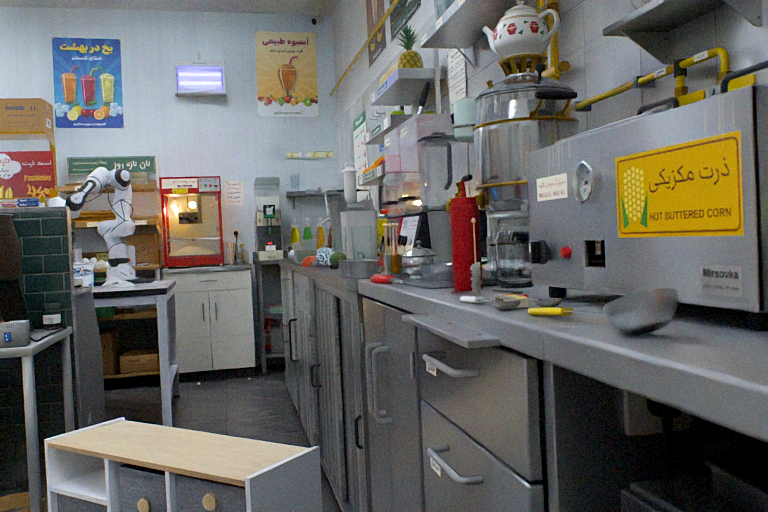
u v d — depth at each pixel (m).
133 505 2.098
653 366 0.576
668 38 1.512
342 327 2.328
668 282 0.788
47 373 2.906
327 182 5.899
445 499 1.191
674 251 0.774
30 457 2.341
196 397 4.676
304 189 5.857
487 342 0.900
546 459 0.866
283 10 5.718
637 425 0.835
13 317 2.766
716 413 0.504
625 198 0.863
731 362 0.540
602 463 0.836
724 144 0.689
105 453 2.131
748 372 0.501
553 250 1.061
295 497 1.972
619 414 0.840
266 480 1.872
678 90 1.418
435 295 1.263
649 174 0.812
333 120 5.904
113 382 5.343
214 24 5.681
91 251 5.493
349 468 2.331
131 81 5.545
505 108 1.562
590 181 0.936
